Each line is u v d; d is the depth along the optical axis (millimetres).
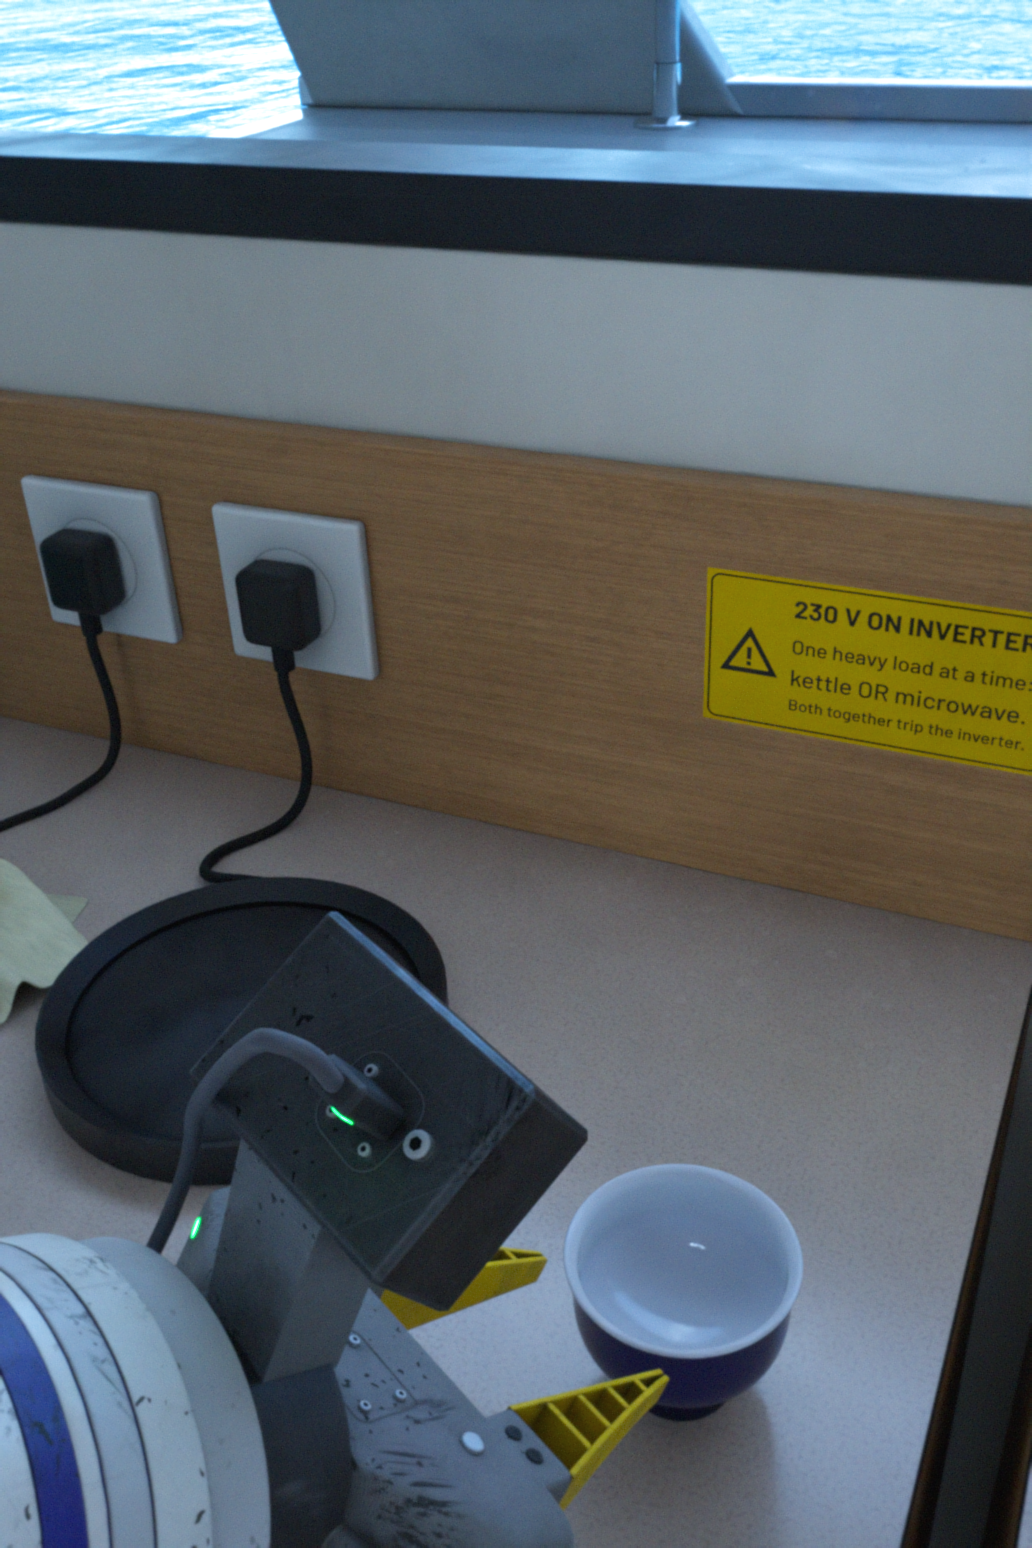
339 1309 303
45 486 764
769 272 585
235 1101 297
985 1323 829
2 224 728
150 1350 265
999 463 585
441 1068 282
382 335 671
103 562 753
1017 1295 808
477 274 637
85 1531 238
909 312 570
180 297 706
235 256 682
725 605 645
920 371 580
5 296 749
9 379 776
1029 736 617
